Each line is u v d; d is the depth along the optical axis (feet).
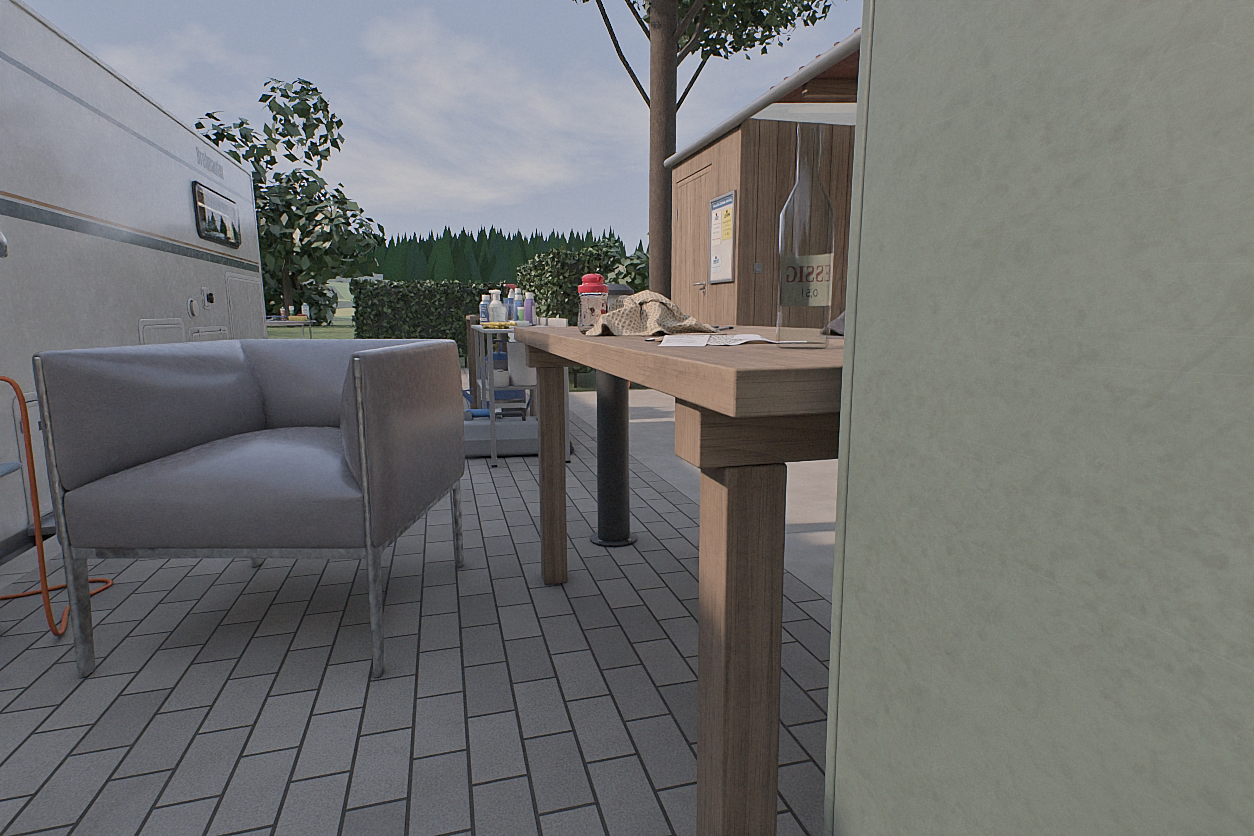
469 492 9.967
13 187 8.631
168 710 4.589
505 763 4.000
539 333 5.024
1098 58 1.001
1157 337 0.934
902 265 1.421
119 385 5.027
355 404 4.621
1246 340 0.837
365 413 4.626
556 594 6.353
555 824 3.530
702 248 19.947
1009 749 1.215
